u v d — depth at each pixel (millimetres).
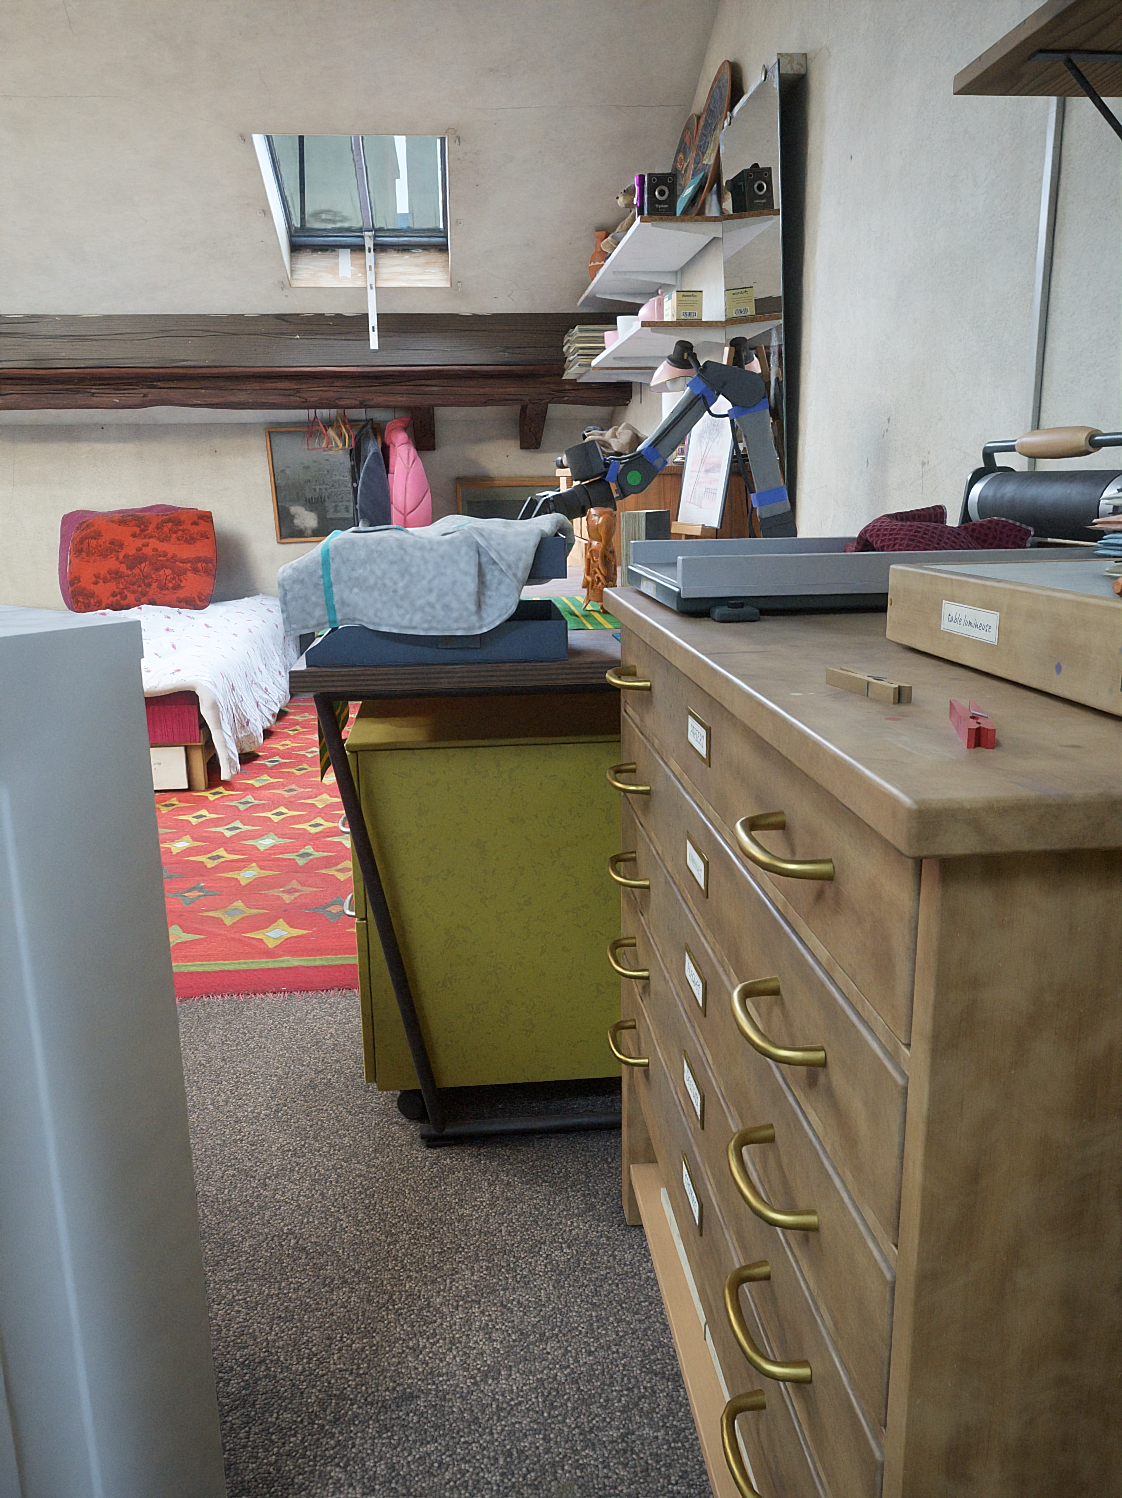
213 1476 958
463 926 1645
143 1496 901
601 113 3419
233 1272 1409
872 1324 564
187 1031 2033
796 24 2403
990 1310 522
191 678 3473
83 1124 814
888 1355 550
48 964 776
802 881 653
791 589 1030
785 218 2528
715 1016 897
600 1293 1363
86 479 5180
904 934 504
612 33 3127
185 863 2925
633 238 3140
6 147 3427
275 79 3224
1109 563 822
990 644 698
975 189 1628
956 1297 519
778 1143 725
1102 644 584
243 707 3886
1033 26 1078
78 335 4308
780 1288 733
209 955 2351
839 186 2180
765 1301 773
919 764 504
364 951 1640
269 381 4547
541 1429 1169
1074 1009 489
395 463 4725
